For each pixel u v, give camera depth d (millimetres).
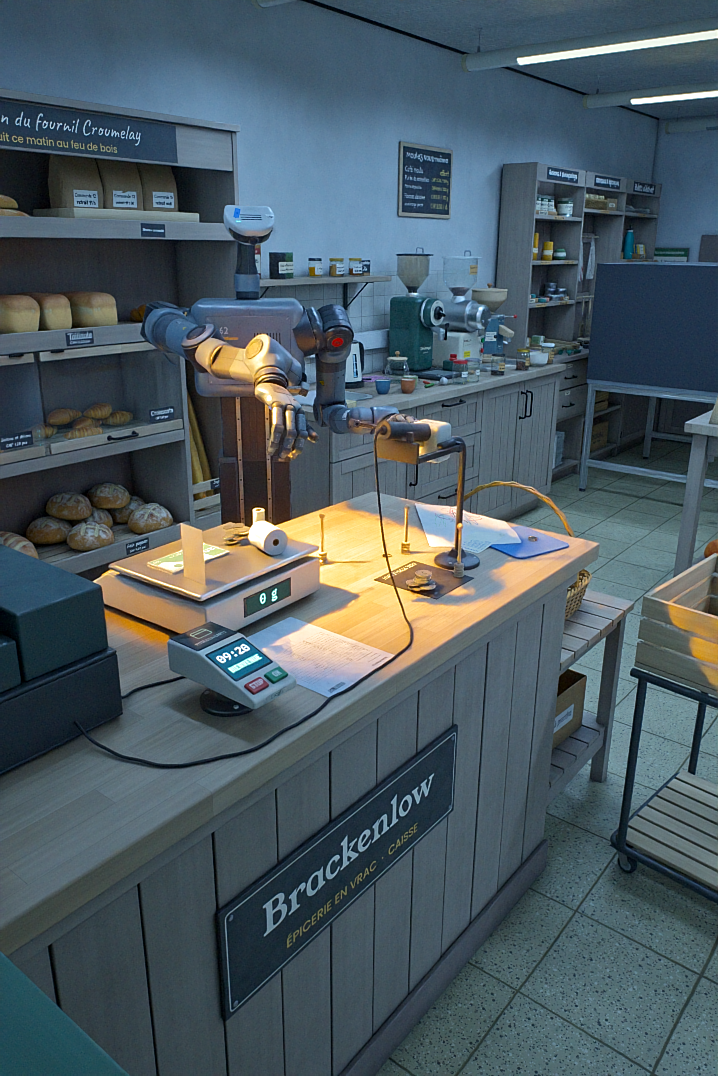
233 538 1529
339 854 1358
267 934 1244
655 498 5410
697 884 1993
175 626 1378
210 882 1128
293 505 3613
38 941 890
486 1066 1648
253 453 2407
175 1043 1142
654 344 4989
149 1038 1096
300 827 1271
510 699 1795
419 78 4270
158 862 1011
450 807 1646
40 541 2926
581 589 2221
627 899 2074
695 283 4758
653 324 4963
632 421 6599
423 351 4343
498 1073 1634
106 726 1134
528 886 2099
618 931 1977
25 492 2984
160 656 1328
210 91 3279
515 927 1986
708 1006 1783
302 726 1138
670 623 1891
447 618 1473
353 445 3502
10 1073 323
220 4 3231
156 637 1393
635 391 5159
